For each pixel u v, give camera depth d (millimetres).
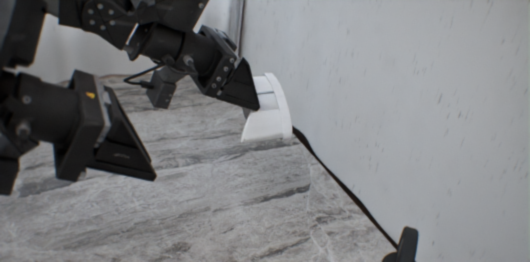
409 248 645
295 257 893
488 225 760
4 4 451
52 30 1201
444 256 849
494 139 722
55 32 1208
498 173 728
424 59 821
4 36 431
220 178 1043
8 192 522
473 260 798
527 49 654
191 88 1327
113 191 976
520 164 695
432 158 834
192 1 678
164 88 758
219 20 1376
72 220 904
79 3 660
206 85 782
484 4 701
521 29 656
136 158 560
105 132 499
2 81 467
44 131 491
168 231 908
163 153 1089
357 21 944
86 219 910
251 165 1091
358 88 977
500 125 709
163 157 1078
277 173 1079
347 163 1053
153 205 957
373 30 913
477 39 720
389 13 874
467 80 746
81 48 1248
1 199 926
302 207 1001
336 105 1046
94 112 491
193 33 741
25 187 958
